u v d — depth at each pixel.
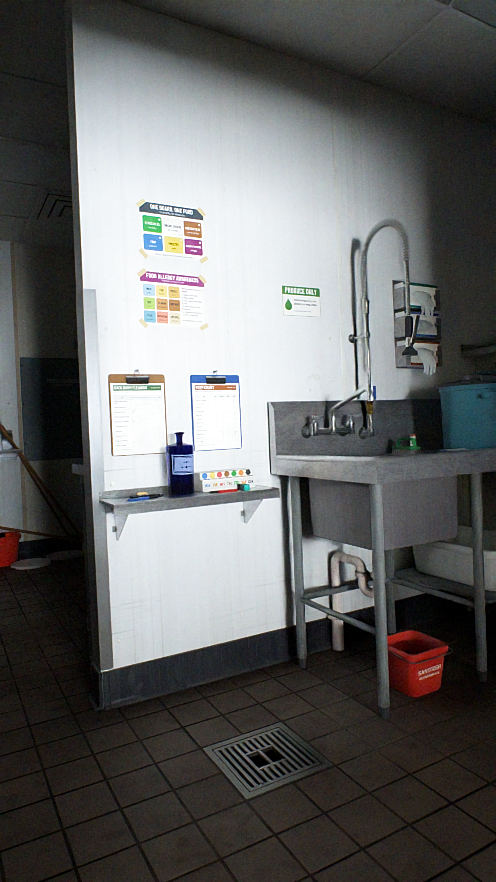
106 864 1.368
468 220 3.158
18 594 3.779
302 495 2.606
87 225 2.143
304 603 2.402
